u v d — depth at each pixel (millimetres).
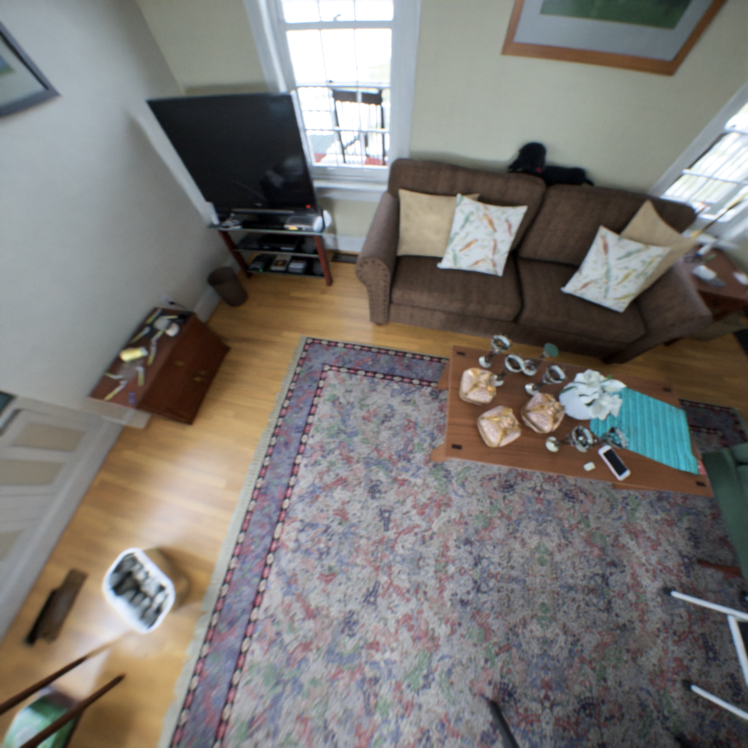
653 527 1219
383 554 1206
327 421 1542
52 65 805
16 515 1034
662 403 1100
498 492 1337
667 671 938
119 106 1049
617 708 892
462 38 986
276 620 1070
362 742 870
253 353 1785
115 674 953
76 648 989
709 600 1052
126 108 1079
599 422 1063
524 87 1090
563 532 1229
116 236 1177
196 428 1521
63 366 1051
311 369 1712
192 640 1022
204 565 1174
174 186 1427
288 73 1239
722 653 953
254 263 2056
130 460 1420
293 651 1015
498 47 988
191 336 1420
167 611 993
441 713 910
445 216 1336
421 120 1303
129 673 958
